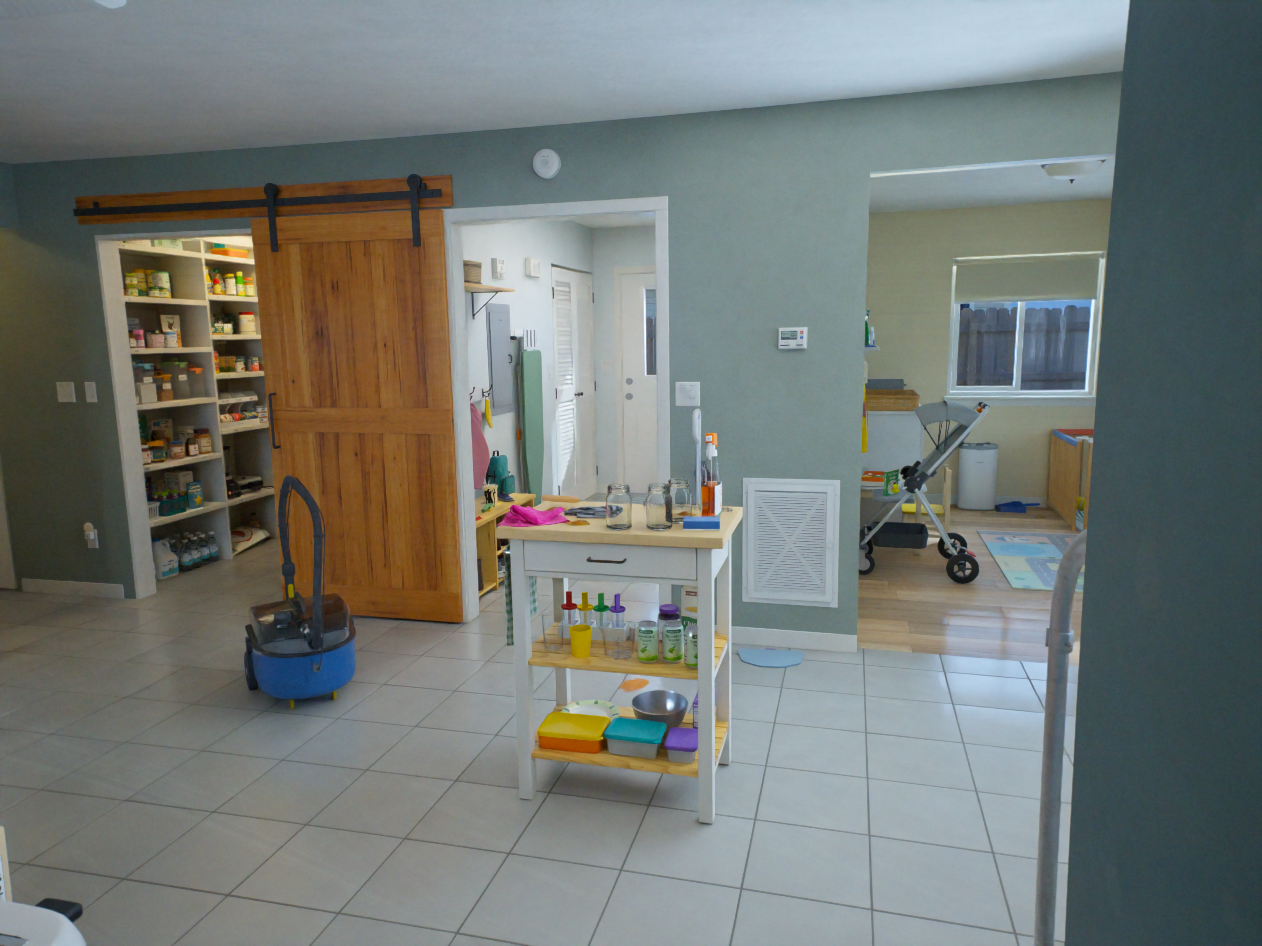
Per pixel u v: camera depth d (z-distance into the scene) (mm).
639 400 7856
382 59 3006
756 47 2940
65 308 4808
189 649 4162
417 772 2936
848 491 3854
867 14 2666
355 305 4303
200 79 3229
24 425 5010
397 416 4326
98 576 5046
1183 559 163
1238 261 144
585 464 7705
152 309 5642
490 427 5445
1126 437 198
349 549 4535
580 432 7563
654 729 2716
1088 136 3405
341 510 4511
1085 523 6163
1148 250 187
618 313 7762
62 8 2361
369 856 2473
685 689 3573
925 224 7002
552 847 2494
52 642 4312
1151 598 179
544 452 6651
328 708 3460
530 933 2143
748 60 3075
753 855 2440
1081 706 239
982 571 5254
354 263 4268
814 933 2128
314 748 3127
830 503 3869
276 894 2319
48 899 627
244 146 4324
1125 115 214
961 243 6955
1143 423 187
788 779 2847
